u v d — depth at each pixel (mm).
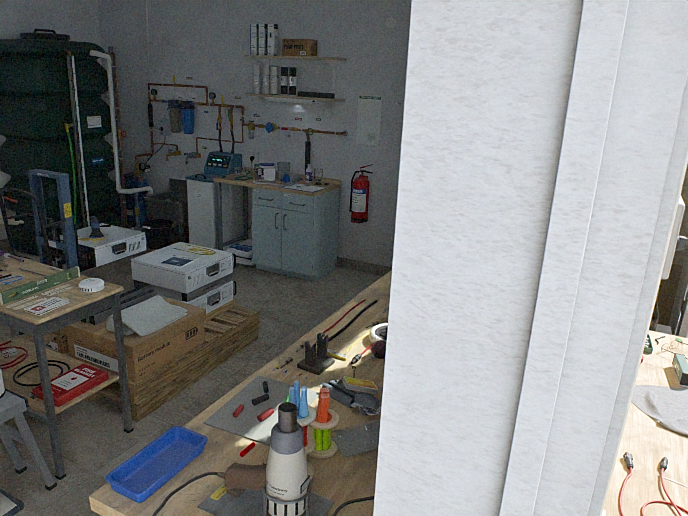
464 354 491
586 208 402
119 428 2779
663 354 2167
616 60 368
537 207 429
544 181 422
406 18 4358
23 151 4836
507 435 493
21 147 4870
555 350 440
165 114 5693
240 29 5056
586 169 395
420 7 428
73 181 4912
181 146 5736
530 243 439
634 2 364
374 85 4625
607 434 457
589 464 465
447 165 452
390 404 541
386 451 558
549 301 432
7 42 4612
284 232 4788
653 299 416
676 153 382
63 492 2339
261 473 1083
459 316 483
